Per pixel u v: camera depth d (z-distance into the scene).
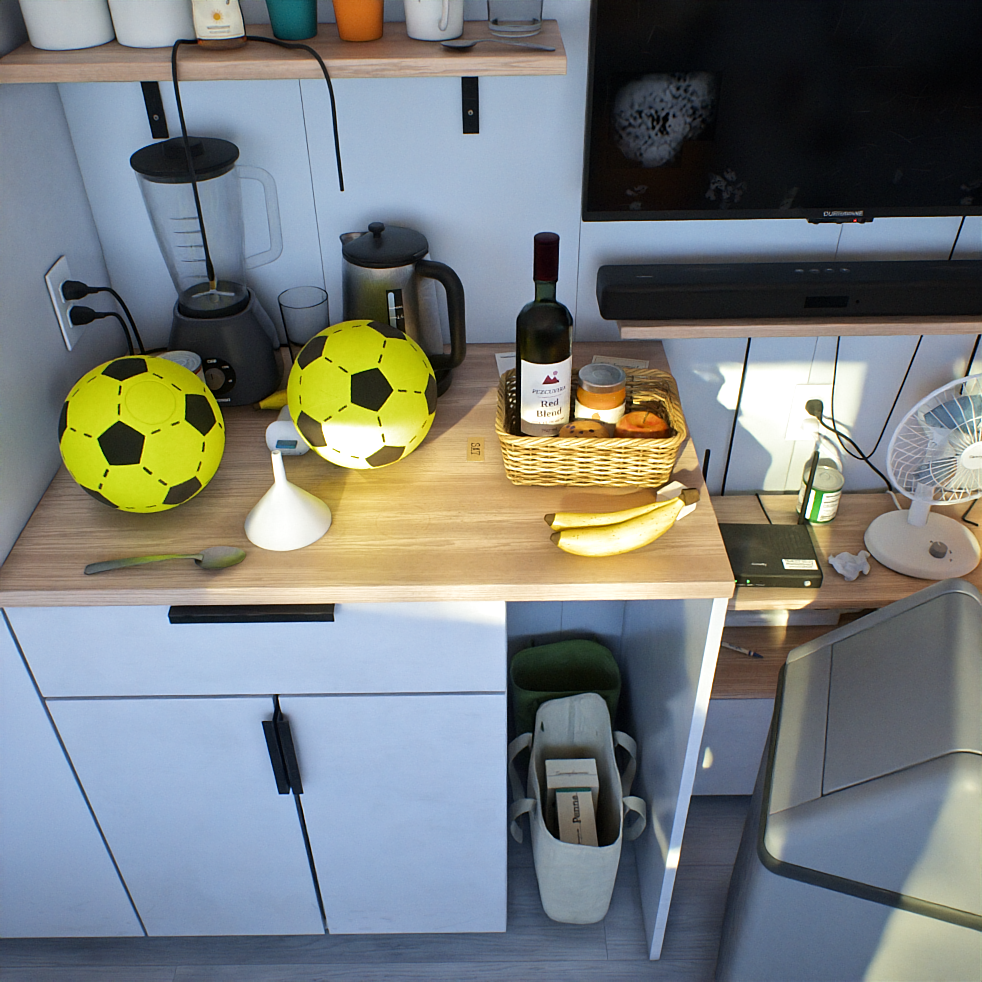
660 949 1.699
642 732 1.765
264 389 1.460
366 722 1.320
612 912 1.796
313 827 1.470
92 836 1.481
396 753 1.361
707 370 1.652
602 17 1.175
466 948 1.746
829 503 1.674
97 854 1.511
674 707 1.449
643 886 1.778
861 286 1.387
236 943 1.759
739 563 1.582
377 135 1.409
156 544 1.215
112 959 1.739
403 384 1.221
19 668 1.251
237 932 1.657
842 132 1.260
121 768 1.379
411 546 1.205
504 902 1.602
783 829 1.175
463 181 1.451
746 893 1.332
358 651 1.235
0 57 1.204
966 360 1.643
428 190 1.459
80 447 1.145
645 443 1.225
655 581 1.149
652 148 1.270
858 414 1.708
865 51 1.200
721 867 1.865
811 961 1.294
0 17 1.205
